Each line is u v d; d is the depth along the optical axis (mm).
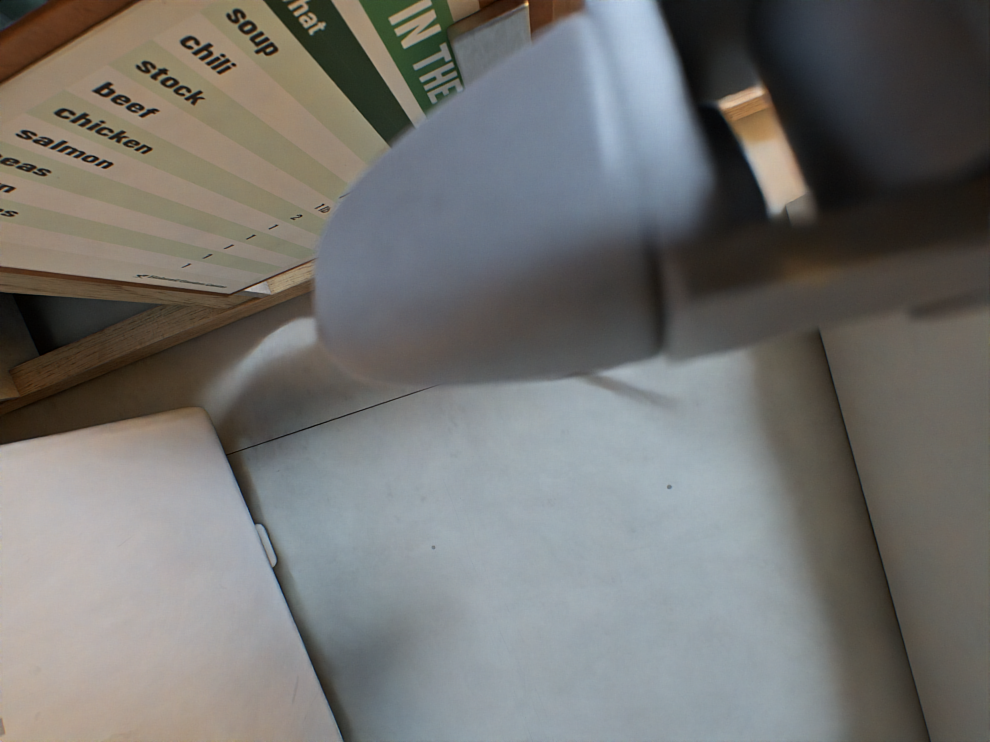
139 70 127
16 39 108
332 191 236
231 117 157
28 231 183
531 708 512
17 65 114
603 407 447
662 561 461
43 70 117
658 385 435
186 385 518
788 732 468
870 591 434
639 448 448
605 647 486
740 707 472
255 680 361
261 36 129
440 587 507
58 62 116
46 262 211
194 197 199
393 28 142
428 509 494
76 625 259
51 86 122
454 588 504
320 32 134
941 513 328
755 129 390
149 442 338
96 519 287
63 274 230
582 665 494
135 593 295
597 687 495
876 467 386
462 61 161
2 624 230
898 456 354
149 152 161
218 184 195
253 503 529
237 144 173
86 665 258
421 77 170
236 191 205
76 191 168
